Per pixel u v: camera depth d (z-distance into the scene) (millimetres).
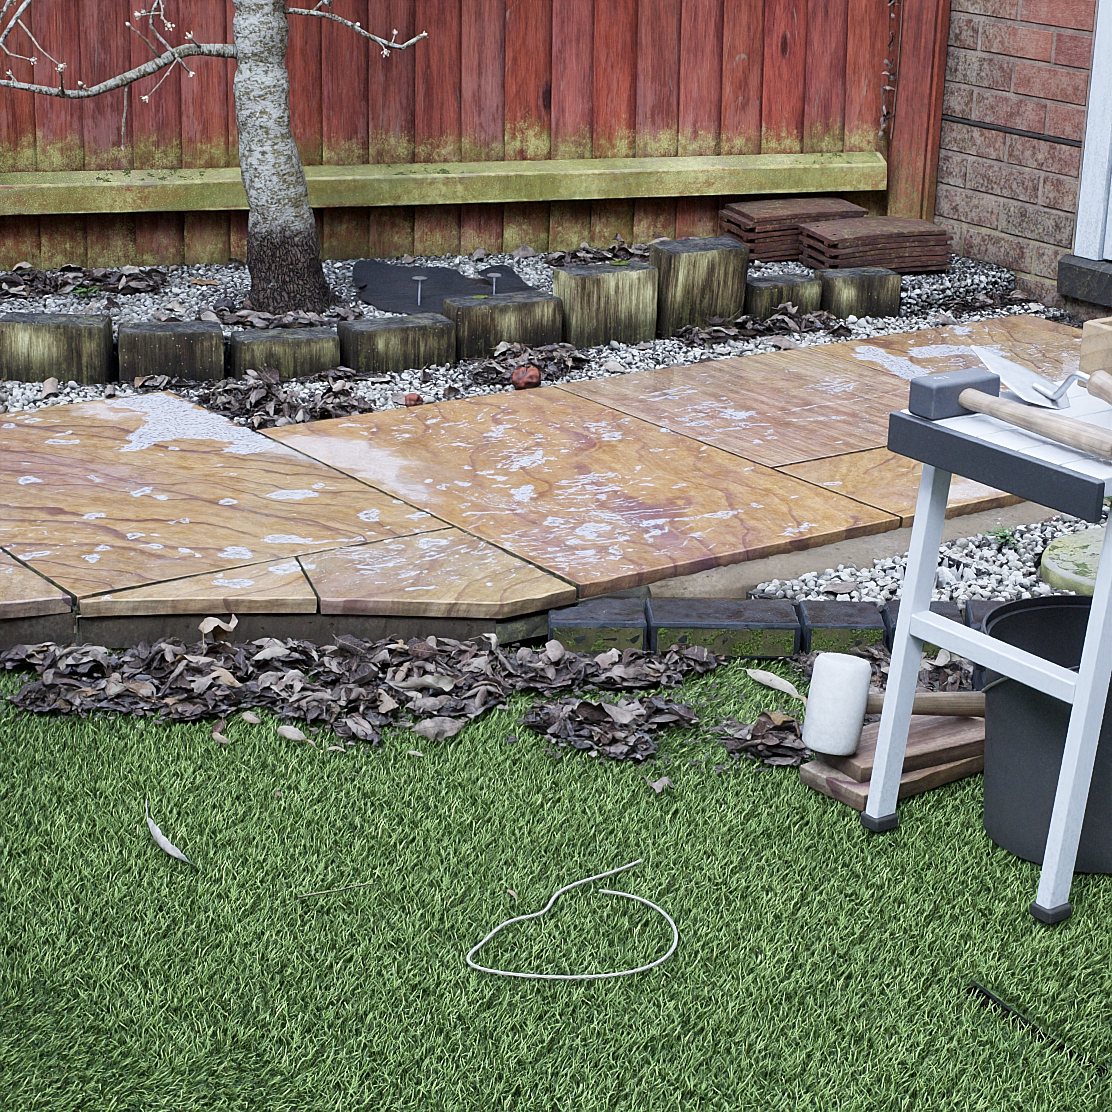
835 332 4843
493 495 3699
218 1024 2335
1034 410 2528
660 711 3073
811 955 2525
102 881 2595
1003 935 2549
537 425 4084
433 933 2520
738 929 2549
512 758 2954
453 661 3224
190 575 3311
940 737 2927
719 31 5259
